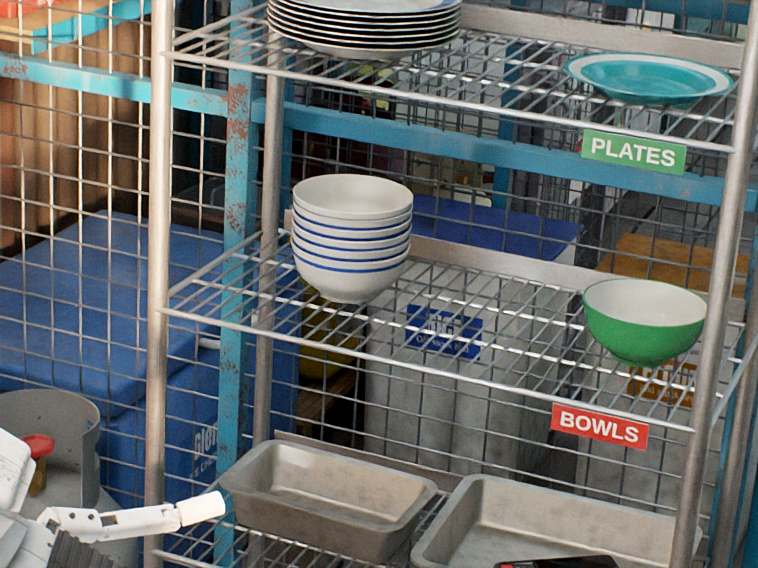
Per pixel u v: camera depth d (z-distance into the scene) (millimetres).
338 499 2357
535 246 3403
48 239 3302
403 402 3506
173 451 2945
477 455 3482
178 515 1104
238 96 2373
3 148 3236
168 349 2864
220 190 3808
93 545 2471
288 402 3394
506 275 2272
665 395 3272
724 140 6116
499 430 3441
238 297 2479
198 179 3939
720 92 1872
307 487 2374
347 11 1947
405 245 2121
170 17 1970
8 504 951
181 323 2964
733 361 2069
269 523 2266
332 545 2236
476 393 3432
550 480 2395
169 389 2882
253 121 2380
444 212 3560
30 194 3348
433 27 1967
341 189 2196
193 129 3901
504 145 2251
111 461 2758
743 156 1756
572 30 2129
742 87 1734
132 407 2635
